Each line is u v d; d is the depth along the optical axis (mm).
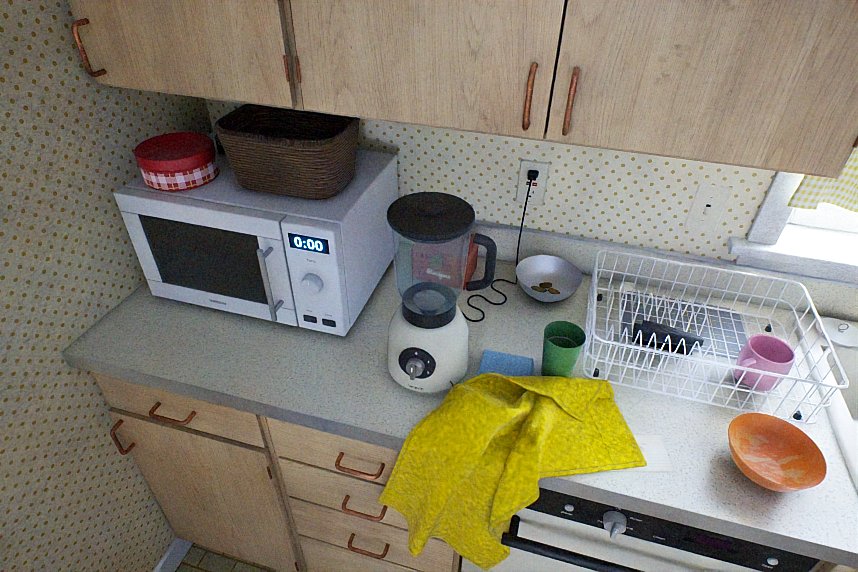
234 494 1323
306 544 1402
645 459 935
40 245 1022
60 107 1010
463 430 936
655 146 837
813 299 1245
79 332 1147
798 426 1002
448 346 982
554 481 910
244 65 947
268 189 1071
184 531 1560
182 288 1196
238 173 1068
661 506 872
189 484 1360
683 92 781
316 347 1138
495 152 1266
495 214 1364
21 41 919
